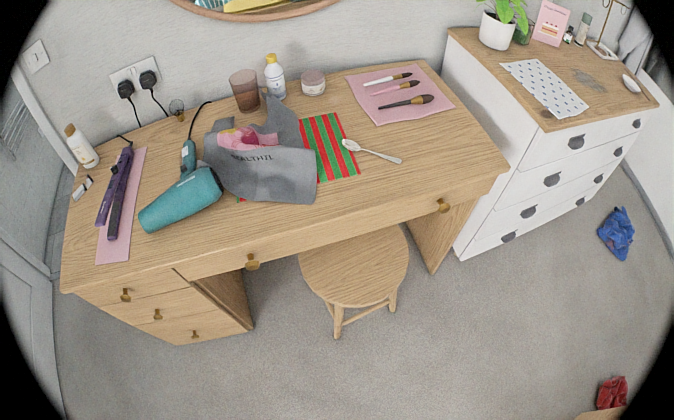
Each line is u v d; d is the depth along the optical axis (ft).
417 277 4.428
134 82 2.313
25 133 4.166
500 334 3.872
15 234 3.536
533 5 2.828
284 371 3.711
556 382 3.314
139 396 3.287
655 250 4.303
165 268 1.926
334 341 3.949
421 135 2.493
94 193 2.233
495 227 3.549
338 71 3.088
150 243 1.978
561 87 2.372
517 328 3.892
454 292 4.277
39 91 1.794
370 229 2.474
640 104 2.446
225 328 3.465
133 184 2.261
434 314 4.114
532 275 4.336
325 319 4.120
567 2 2.806
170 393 3.396
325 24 2.601
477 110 2.952
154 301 2.386
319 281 2.901
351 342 3.939
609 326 3.641
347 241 3.124
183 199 1.922
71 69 1.868
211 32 2.291
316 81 2.649
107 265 1.866
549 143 2.338
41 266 3.993
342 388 3.587
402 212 2.419
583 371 3.311
